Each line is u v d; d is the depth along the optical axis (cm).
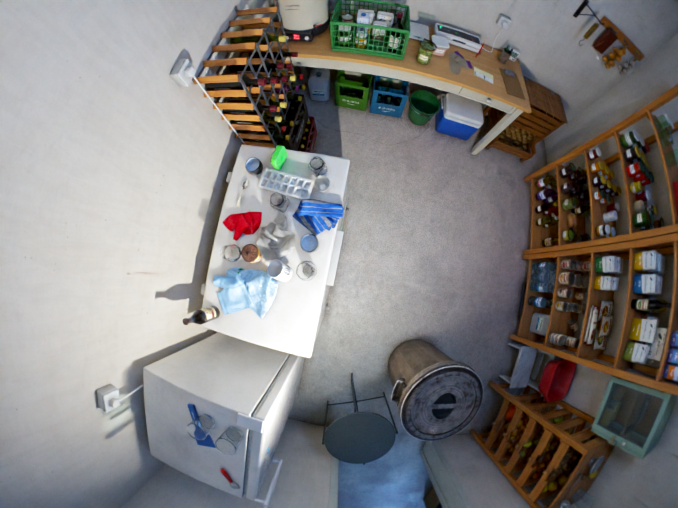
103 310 60.0
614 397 55.6
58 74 27.0
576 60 94.9
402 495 158.3
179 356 95.3
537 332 155.4
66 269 44.3
